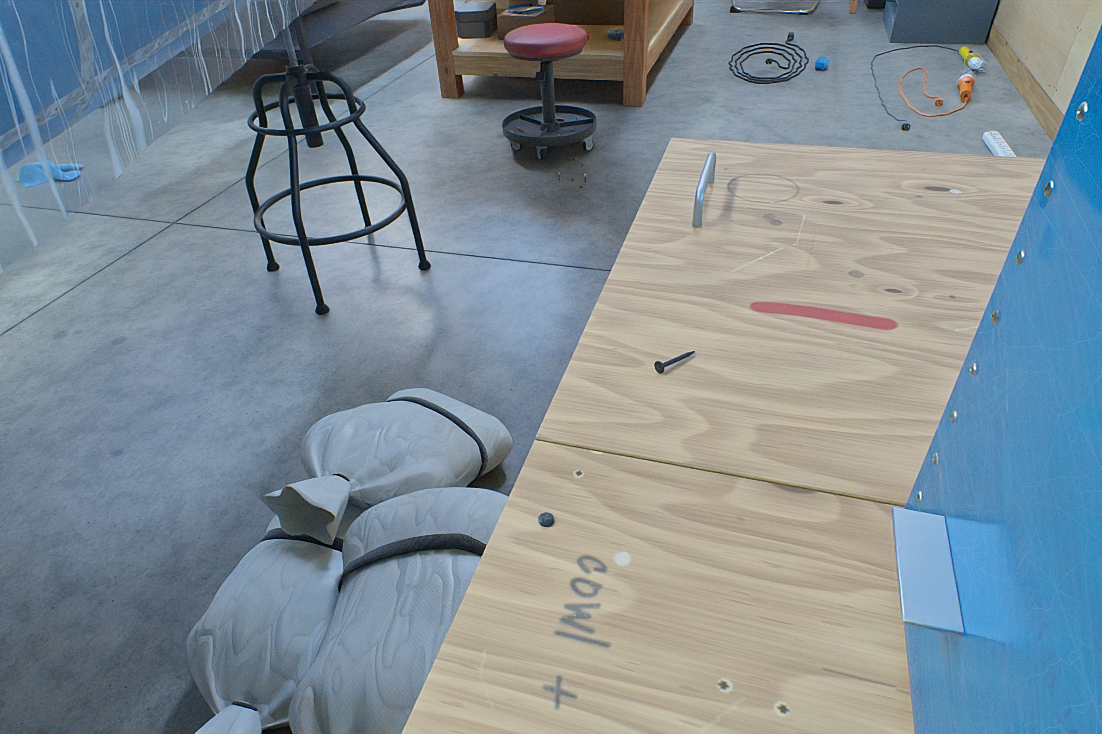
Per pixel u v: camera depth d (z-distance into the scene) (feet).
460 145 9.480
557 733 1.133
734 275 2.210
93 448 5.057
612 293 2.166
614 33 10.653
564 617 1.296
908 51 11.832
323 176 8.877
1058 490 0.691
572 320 6.018
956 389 1.057
